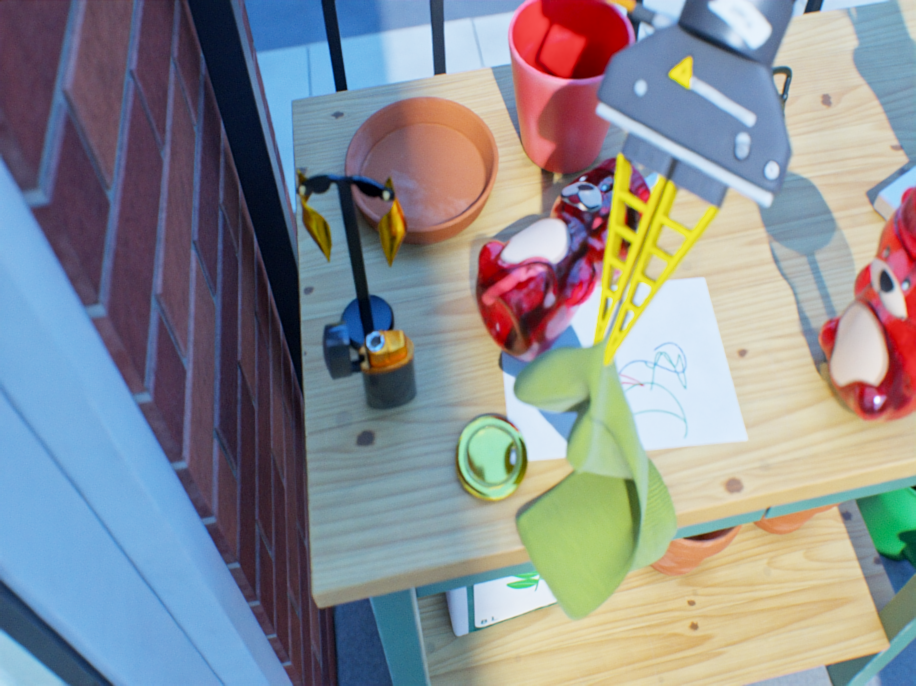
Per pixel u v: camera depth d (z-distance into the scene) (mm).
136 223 524
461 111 719
